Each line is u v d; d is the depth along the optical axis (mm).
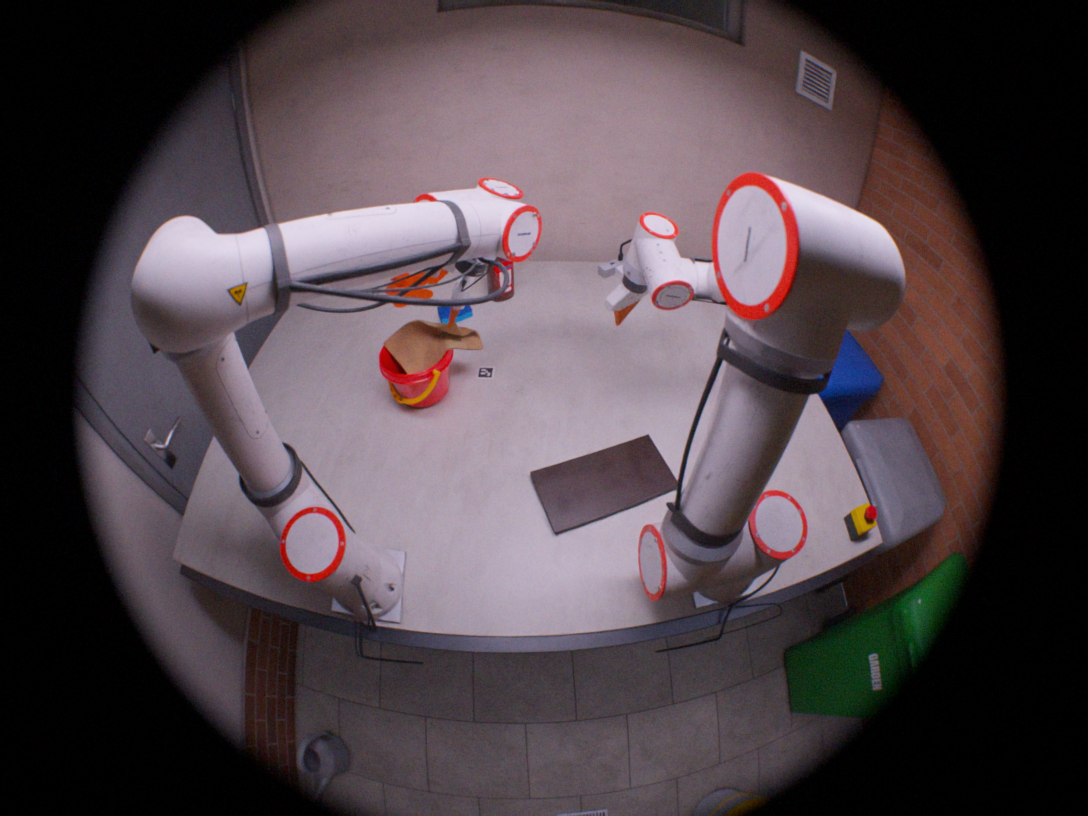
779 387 242
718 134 997
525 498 711
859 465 801
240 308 198
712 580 416
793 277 182
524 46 777
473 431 819
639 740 898
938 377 769
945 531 637
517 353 995
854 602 1096
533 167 1143
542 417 849
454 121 982
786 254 183
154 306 141
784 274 190
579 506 681
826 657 763
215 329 189
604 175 1169
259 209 1005
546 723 978
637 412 863
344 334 1058
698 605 542
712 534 366
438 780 745
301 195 1088
